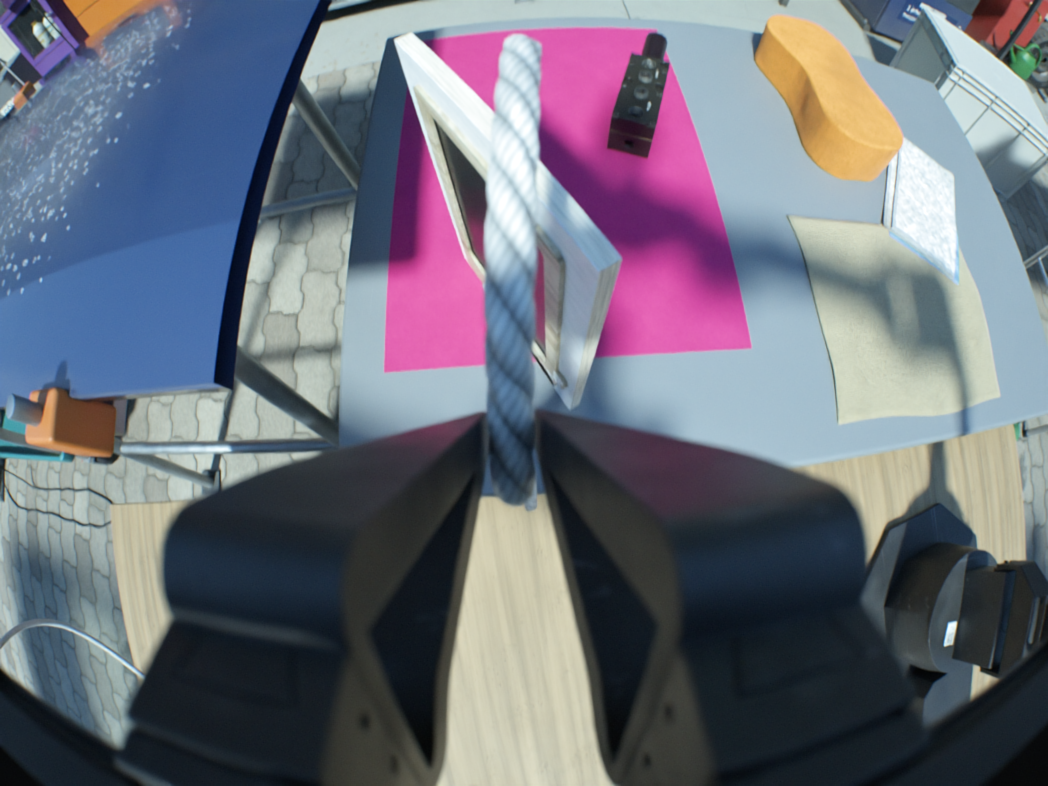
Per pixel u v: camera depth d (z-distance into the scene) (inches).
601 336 14.87
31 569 35.98
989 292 14.87
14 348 7.29
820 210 15.85
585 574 2.93
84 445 7.42
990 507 14.66
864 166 15.04
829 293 14.88
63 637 33.87
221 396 40.57
